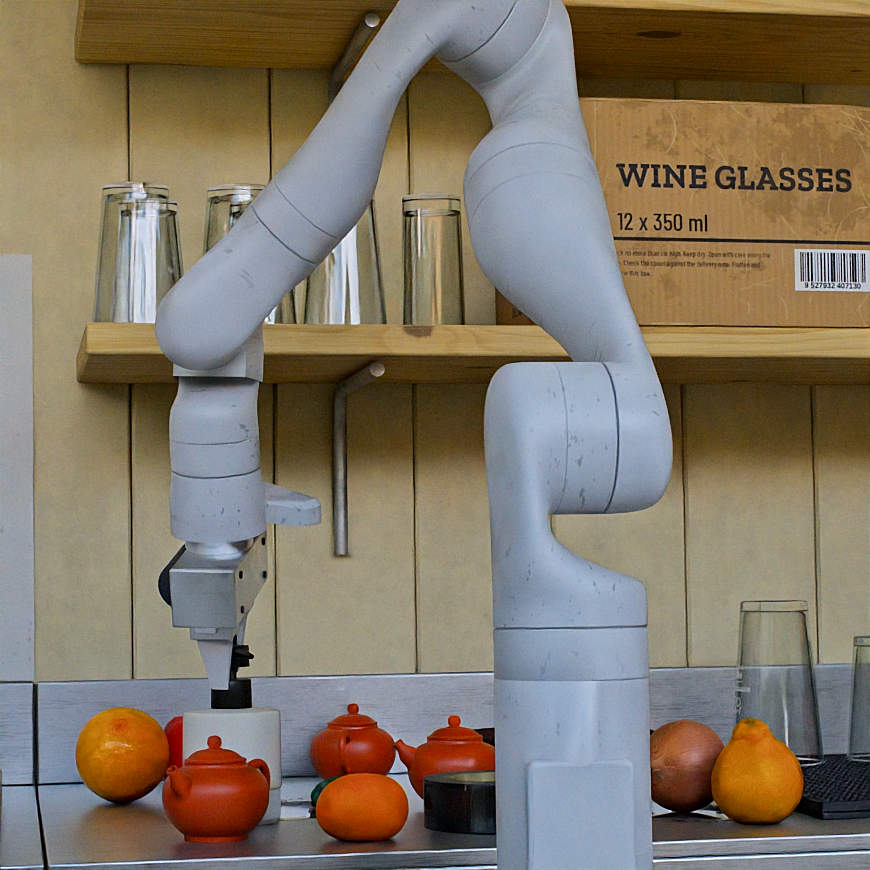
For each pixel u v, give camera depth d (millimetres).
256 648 2103
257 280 1586
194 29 1975
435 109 2167
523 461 1221
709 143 1934
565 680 1218
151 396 2098
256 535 1659
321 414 2128
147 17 1931
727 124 1939
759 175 1941
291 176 1573
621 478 1236
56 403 2081
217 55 2074
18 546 2064
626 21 1969
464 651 2140
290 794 1920
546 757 1219
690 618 2186
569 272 1329
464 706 2121
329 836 1600
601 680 1220
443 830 1616
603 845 1213
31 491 2069
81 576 2076
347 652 2119
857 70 2174
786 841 1560
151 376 2022
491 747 1784
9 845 1573
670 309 1918
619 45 2058
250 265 1584
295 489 2119
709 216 1929
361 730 1961
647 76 2188
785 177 1945
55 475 2077
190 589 1623
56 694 2050
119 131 2108
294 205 1570
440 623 2138
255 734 1671
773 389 2215
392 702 2108
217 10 1911
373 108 1535
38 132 2093
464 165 2169
